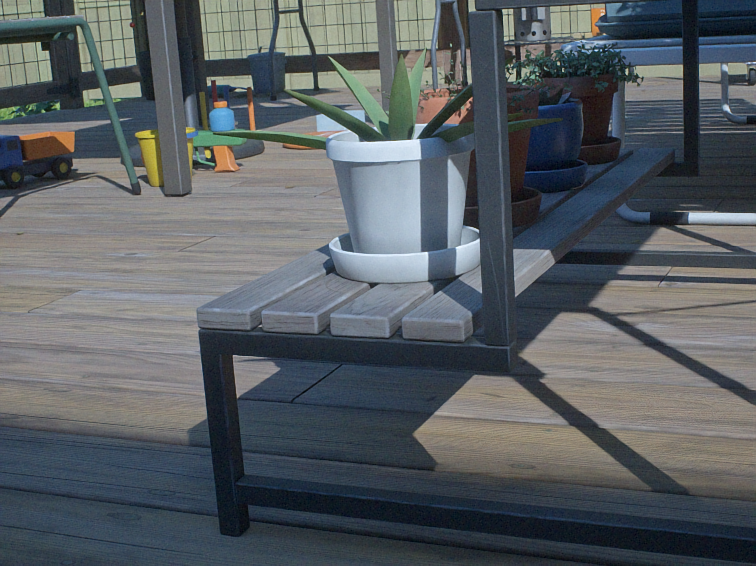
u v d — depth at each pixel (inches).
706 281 68.87
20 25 99.17
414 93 41.00
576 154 55.43
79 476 45.85
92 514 42.26
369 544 38.55
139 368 59.38
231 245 88.66
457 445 46.50
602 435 46.46
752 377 51.97
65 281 80.26
